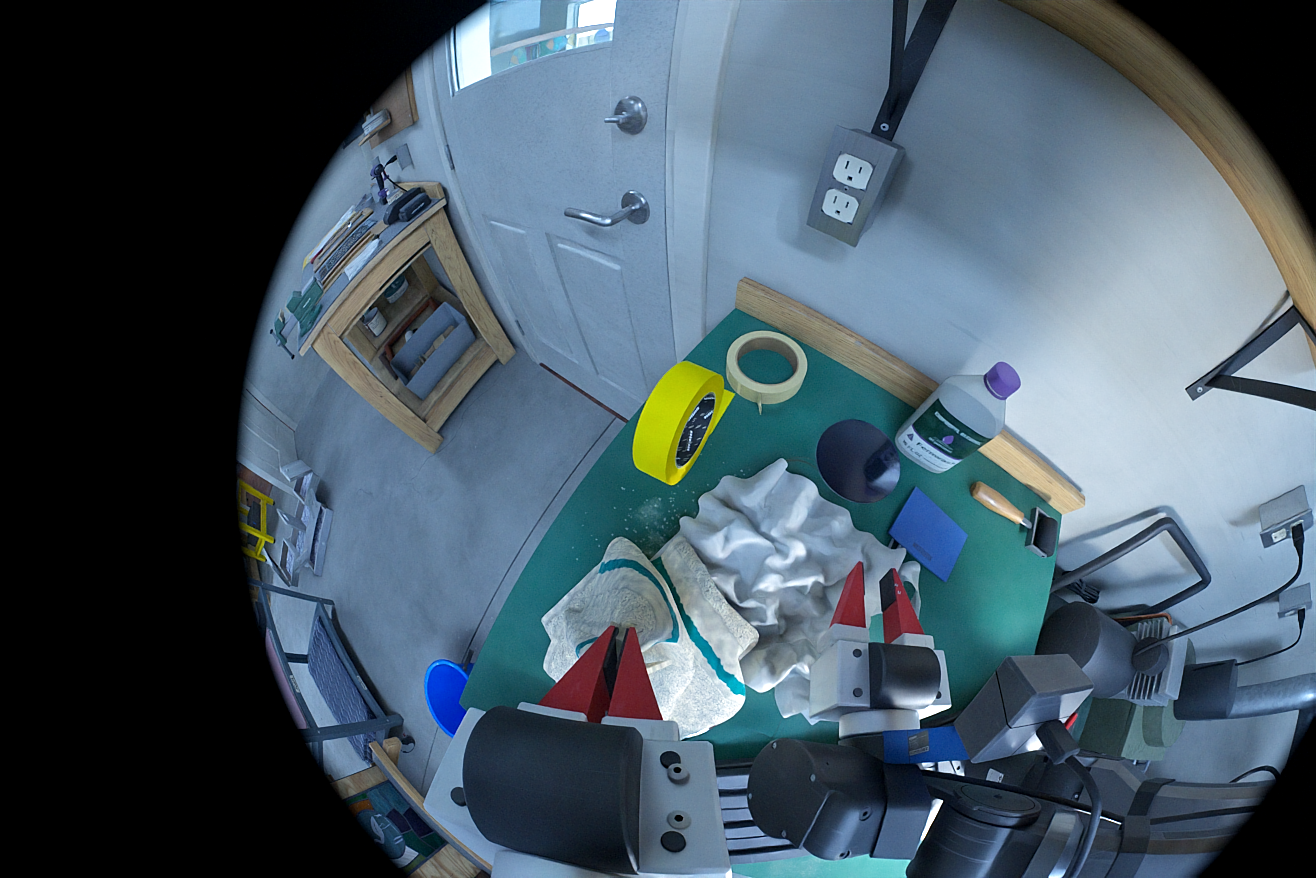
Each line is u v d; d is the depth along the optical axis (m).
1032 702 0.082
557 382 1.245
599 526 0.327
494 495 1.020
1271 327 0.097
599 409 1.250
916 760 0.131
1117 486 0.403
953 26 0.096
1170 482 0.328
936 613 0.374
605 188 0.383
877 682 0.183
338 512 0.666
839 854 0.090
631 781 0.055
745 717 0.291
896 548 0.391
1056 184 0.181
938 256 0.310
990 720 0.095
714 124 0.253
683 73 0.192
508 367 1.209
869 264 0.358
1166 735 0.348
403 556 0.792
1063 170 0.166
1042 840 0.066
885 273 0.359
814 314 0.433
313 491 0.512
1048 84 0.106
